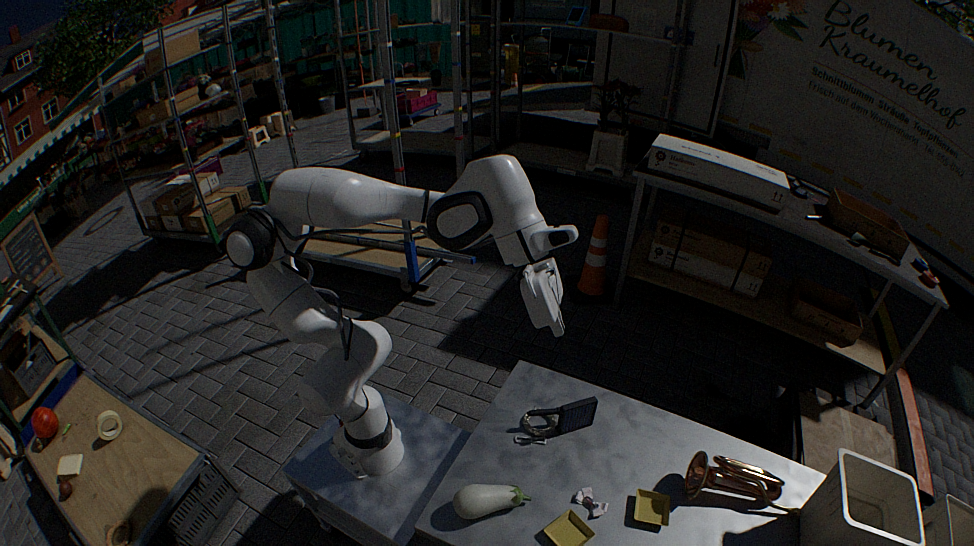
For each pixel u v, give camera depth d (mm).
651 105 2826
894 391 2025
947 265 2524
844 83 1967
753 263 1919
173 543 1299
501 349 2084
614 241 2751
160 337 2184
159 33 1127
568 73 5789
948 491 1666
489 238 735
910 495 803
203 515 1534
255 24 5893
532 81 6525
